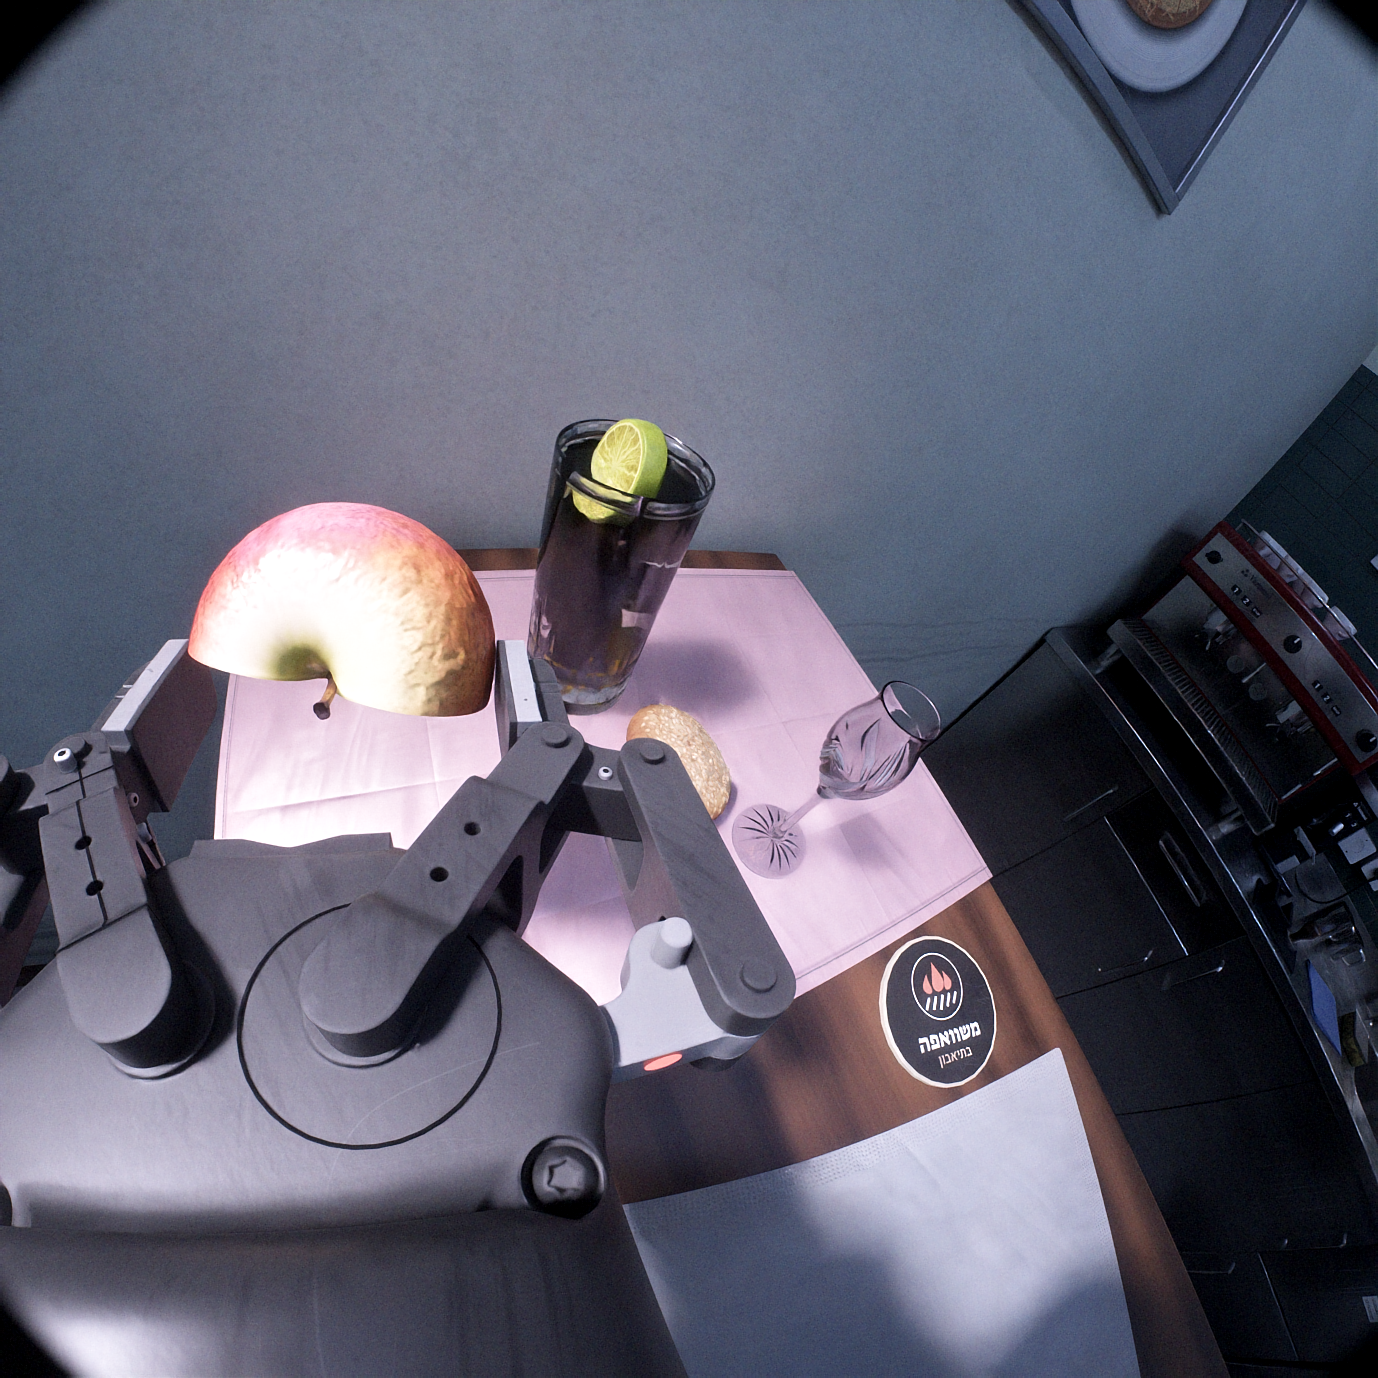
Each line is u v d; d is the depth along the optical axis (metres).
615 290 0.268
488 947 0.060
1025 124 0.225
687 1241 0.158
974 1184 0.202
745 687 0.378
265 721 0.230
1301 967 0.725
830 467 0.467
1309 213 0.305
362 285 0.206
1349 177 0.253
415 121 0.152
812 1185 0.187
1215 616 0.925
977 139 0.233
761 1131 0.199
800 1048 0.231
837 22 0.160
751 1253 0.160
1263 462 0.917
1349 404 0.747
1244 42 0.143
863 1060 0.236
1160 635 1.130
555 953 0.222
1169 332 0.444
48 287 0.113
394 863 0.065
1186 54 0.164
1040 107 0.214
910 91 0.200
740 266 0.281
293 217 0.162
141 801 0.068
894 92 0.200
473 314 0.247
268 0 0.078
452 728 0.274
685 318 0.300
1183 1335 0.142
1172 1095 0.883
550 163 0.194
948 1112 0.227
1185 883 0.891
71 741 0.055
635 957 0.071
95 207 0.103
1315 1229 0.477
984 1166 0.210
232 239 0.154
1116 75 0.187
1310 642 0.726
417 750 0.258
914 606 0.774
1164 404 0.567
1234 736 0.983
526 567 0.377
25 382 0.134
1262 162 0.249
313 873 0.059
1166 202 0.281
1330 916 0.799
